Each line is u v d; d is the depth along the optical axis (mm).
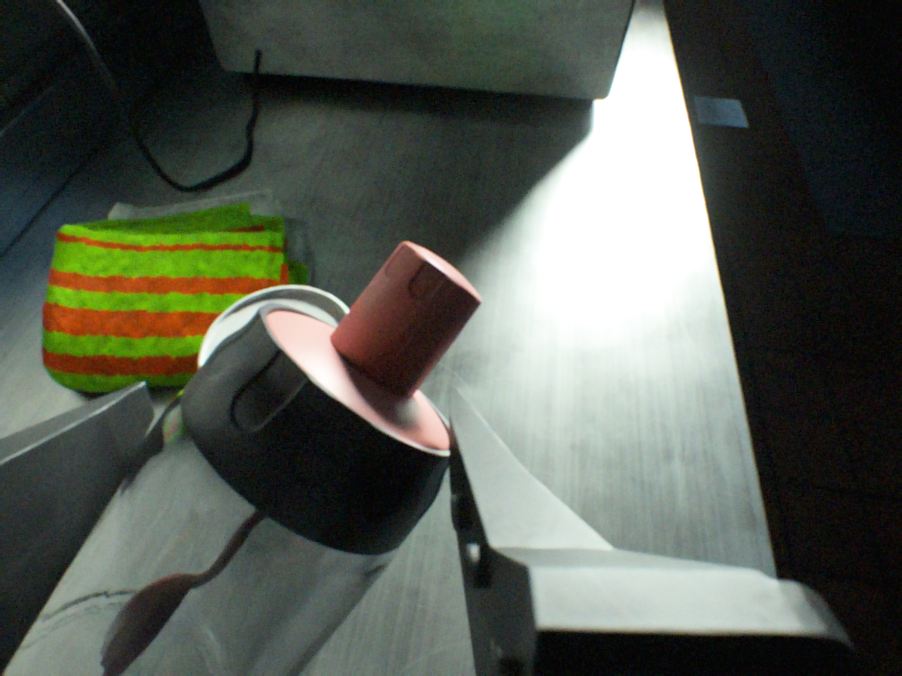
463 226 511
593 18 529
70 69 540
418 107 631
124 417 117
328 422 104
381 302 121
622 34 537
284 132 603
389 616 315
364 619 314
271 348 108
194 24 731
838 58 2450
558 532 71
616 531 343
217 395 108
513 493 80
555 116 619
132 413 120
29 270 480
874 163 1983
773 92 2277
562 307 452
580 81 585
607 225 511
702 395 401
